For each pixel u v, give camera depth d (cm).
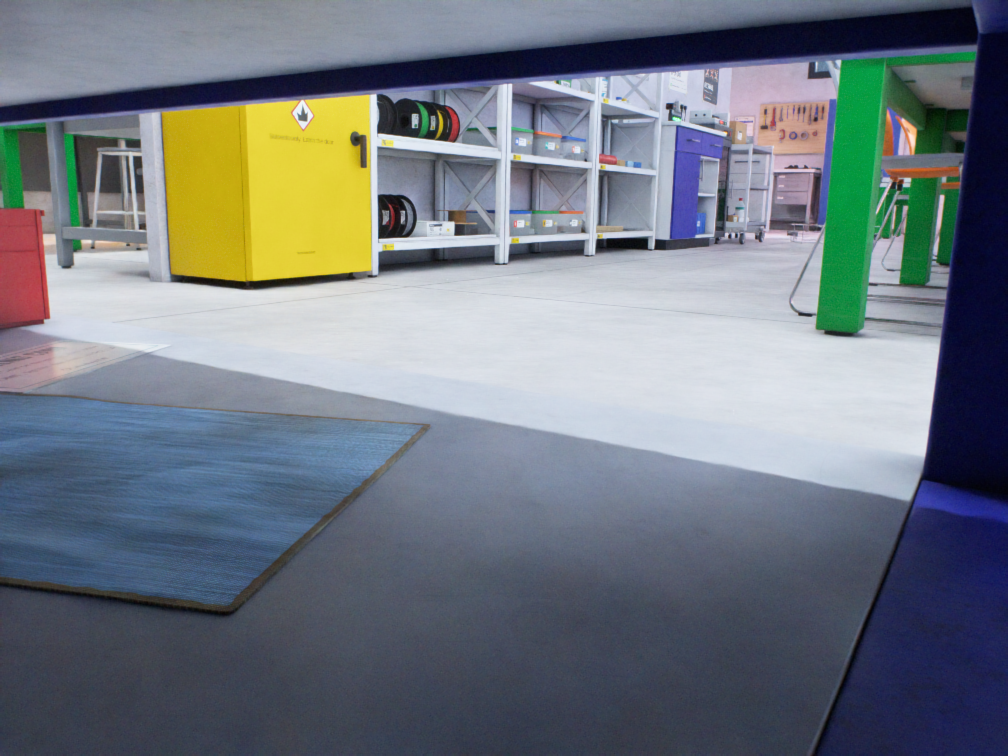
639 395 131.4
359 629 31.3
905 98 263.0
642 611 33.1
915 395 135.1
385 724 25.6
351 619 32.1
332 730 25.3
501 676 28.4
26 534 39.0
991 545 40.7
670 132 555.6
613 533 41.0
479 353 165.6
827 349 178.4
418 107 348.1
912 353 175.5
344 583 35.1
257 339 177.2
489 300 256.7
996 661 30.1
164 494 44.7
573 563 37.5
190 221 283.4
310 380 74.6
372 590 34.5
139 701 26.5
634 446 56.0
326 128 289.4
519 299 260.9
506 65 66.1
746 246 664.1
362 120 304.2
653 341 184.5
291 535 39.6
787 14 51.0
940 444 50.0
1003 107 45.4
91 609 32.3
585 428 60.3
